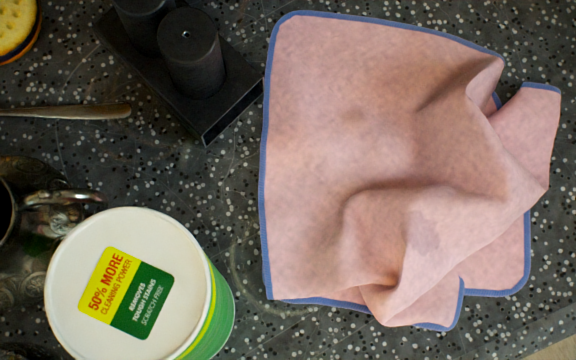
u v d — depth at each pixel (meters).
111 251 0.351
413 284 0.500
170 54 0.455
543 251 0.533
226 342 0.519
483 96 0.539
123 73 0.551
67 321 0.345
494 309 0.525
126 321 0.345
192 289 0.348
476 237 0.517
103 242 0.352
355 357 0.519
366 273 0.509
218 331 0.433
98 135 0.543
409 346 0.520
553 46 0.559
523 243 0.532
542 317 0.525
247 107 0.544
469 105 0.508
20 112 0.535
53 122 0.544
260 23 0.559
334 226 0.524
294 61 0.551
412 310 0.512
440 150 0.526
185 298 0.348
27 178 0.487
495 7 0.564
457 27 0.561
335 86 0.549
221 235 0.532
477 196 0.508
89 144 0.542
